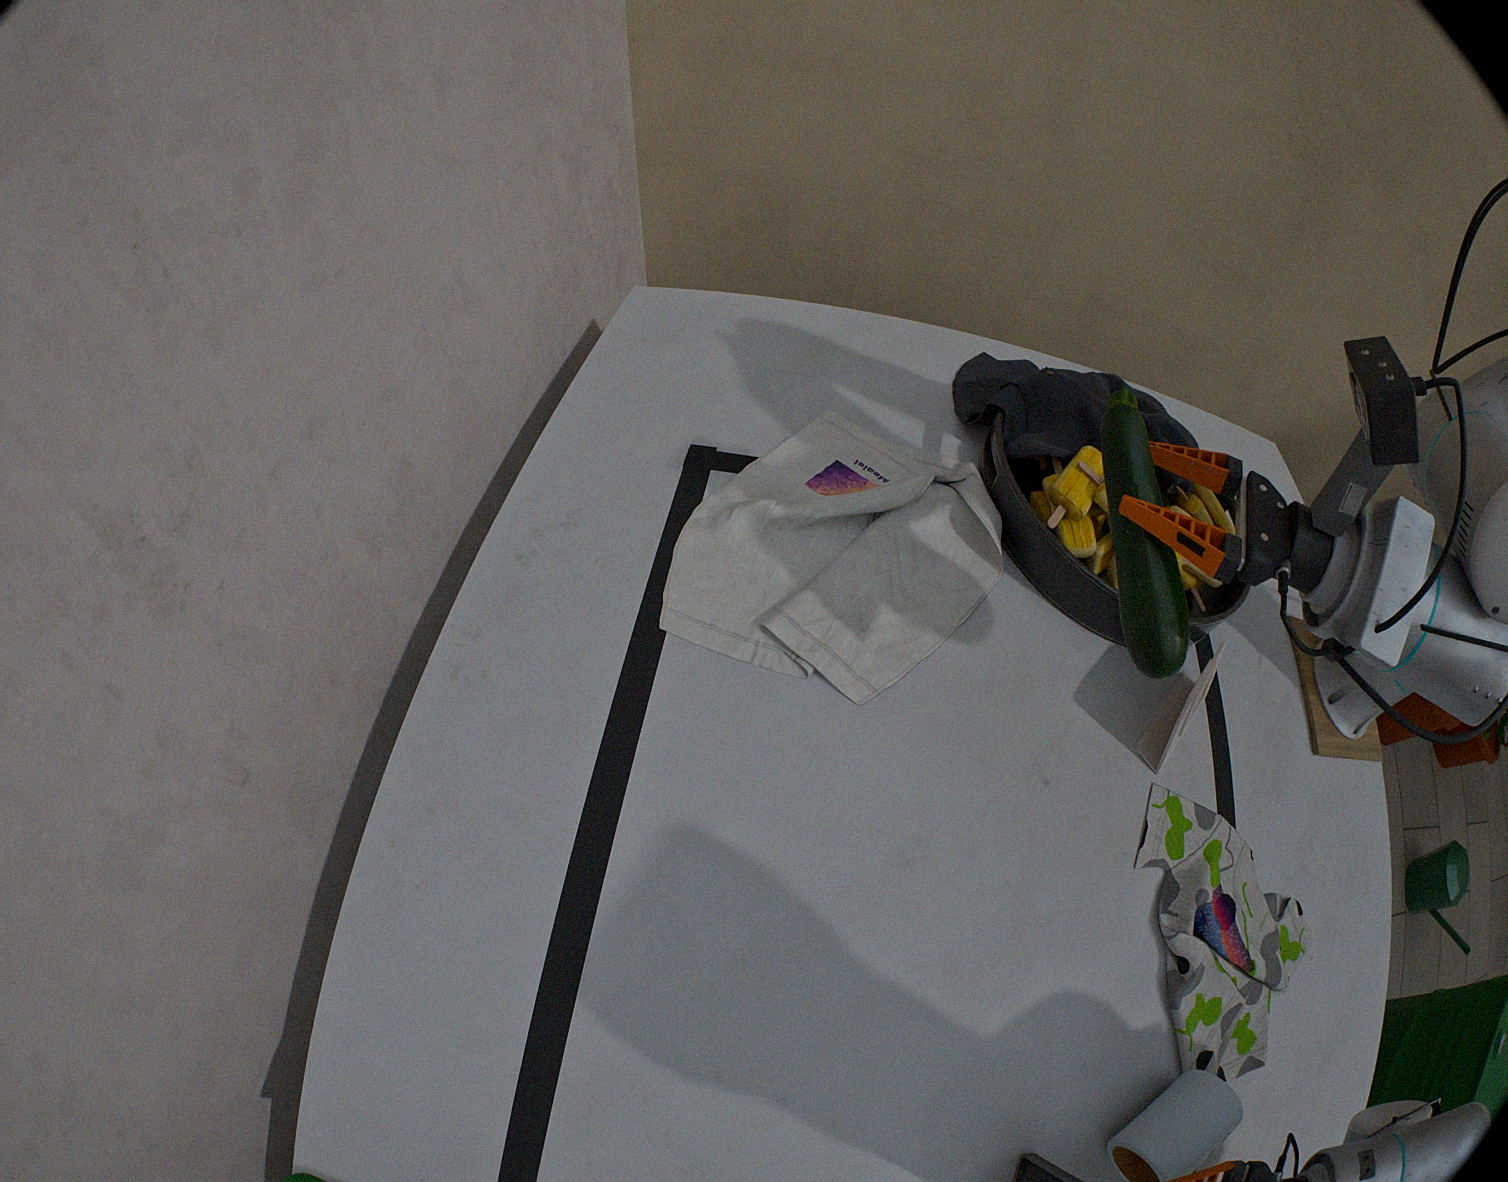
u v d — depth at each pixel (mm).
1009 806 461
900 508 602
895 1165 301
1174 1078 300
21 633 180
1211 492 566
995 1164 289
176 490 309
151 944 274
